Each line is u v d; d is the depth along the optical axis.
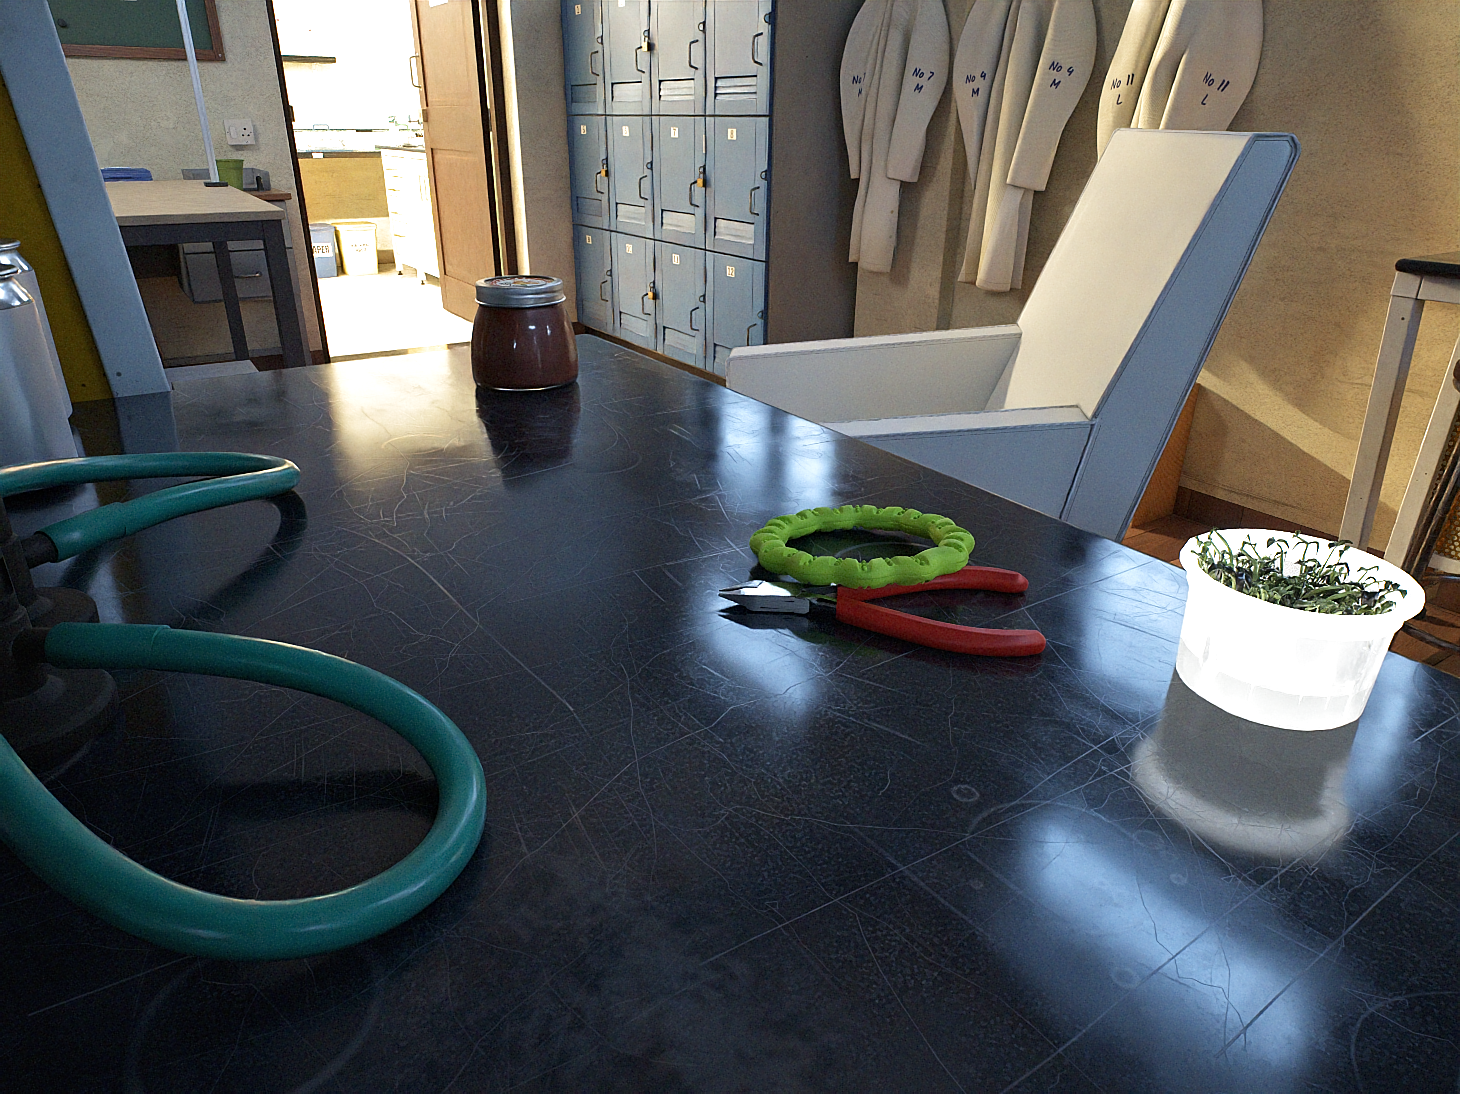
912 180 3.106
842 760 0.333
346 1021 0.236
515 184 4.481
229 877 0.280
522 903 0.272
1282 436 2.424
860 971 0.251
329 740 0.342
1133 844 0.296
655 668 0.388
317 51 6.547
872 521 0.509
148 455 0.567
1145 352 1.144
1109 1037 0.233
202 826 0.300
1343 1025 0.237
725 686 0.376
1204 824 0.304
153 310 3.790
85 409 0.723
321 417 0.708
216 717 0.354
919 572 0.426
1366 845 0.296
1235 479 2.551
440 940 0.259
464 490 0.572
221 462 0.582
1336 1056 0.229
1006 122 2.730
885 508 0.510
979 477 1.230
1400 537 1.974
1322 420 2.335
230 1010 0.238
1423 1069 0.226
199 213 2.077
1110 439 1.191
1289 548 0.387
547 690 0.373
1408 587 0.348
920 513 0.504
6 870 0.282
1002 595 0.450
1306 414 2.364
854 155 3.248
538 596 0.446
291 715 0.356
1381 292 2.170
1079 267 1.462
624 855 0.290
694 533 0.515
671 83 3.614
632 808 0.309
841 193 3.419
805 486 0.582
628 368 0.853
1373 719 0.358
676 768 0.329
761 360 1.760
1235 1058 0.228
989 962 0.254
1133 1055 0.229
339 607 0.434
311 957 0.254
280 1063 0.225
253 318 3.994
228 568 0.471
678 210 3.753
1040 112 2.651
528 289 0.745
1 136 0.670
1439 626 2.125
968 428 1.210
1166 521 2.673
